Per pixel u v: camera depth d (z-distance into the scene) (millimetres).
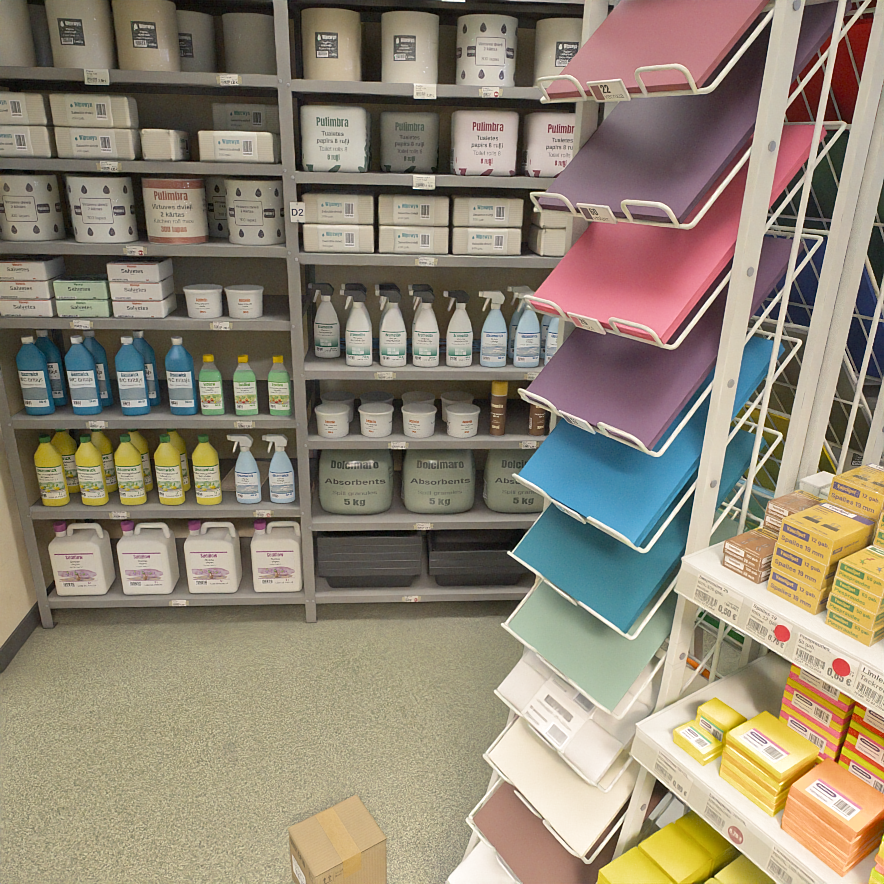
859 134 913
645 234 1001
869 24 973
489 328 2576
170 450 2655
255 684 2564
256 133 2273
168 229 2350
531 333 2583
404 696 2527
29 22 2233
